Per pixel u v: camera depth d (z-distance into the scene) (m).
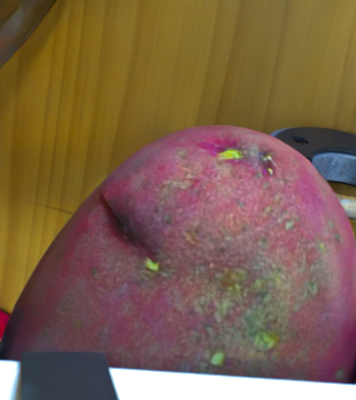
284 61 0.302
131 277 0.159
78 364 0.128
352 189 0.312
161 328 0.156
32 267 0.355
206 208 0.158
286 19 0.297
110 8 0.310
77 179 0.337
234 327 0.157
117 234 0.164
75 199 0.340
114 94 0.321
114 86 0.320
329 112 0.304
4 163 0.342
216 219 0.157
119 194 0.165
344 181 0.288
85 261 0.163
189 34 0.307
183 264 0.158
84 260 0.164
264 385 0.130
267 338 0.159
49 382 0.119
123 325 0.156
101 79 0.320
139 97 0.319
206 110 0.315
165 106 0.318
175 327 0.156
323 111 0.305
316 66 0.300
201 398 0.125
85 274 0.162
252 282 0.158
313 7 0.293
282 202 0.162
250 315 0.158
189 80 0.312
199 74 0.311
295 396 0.127
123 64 0.316
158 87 0.316
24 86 0.329
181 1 0.303
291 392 0.128
